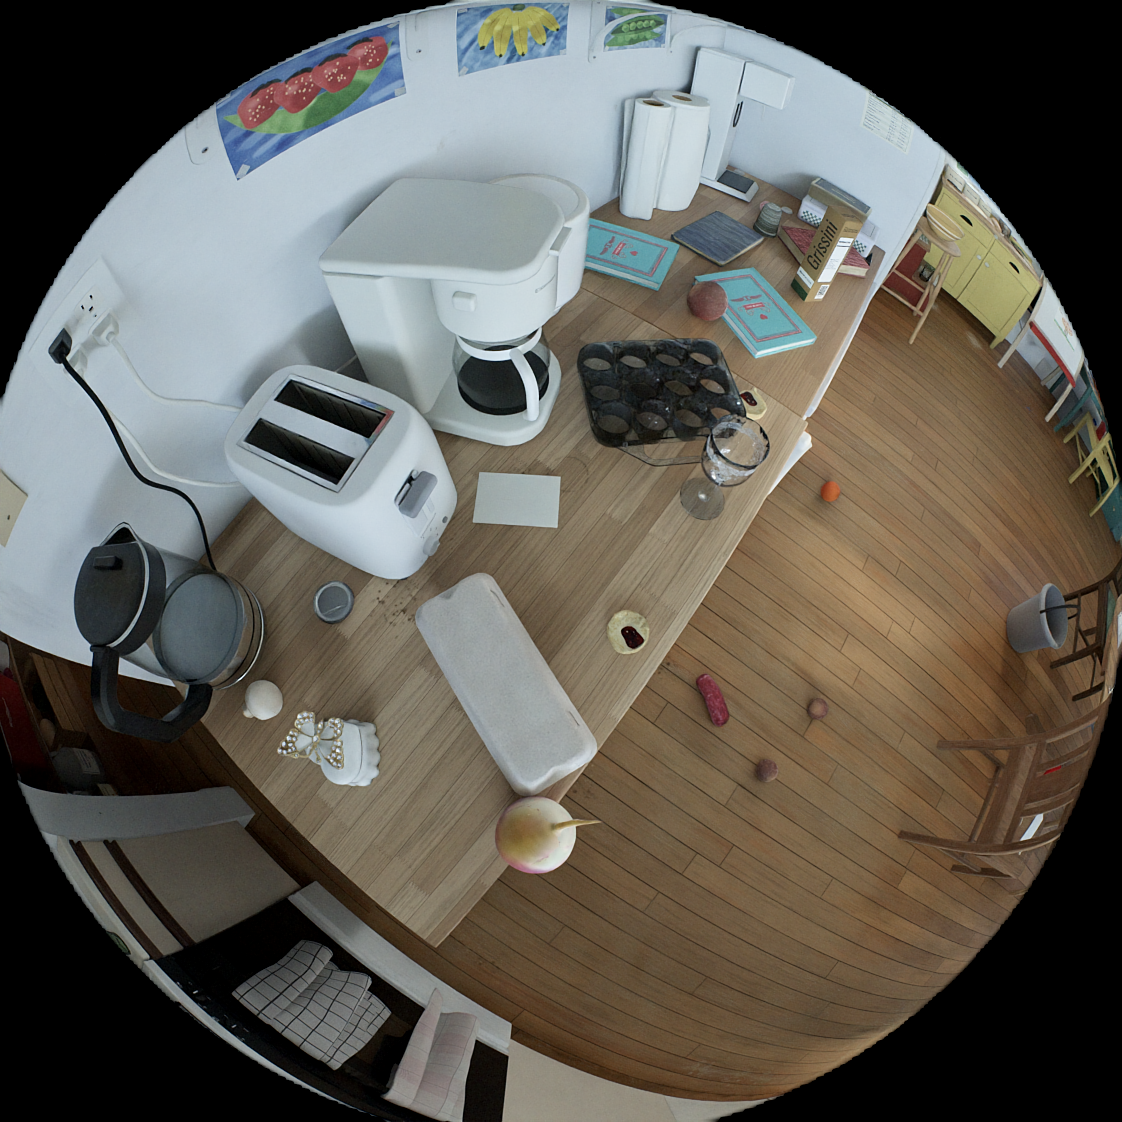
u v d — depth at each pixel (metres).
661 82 0.669
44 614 0.375
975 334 2.173
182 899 0.692
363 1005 0.731
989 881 1.167
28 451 0.270
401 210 0.429
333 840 0.501
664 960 1.184
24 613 0.336
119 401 0.366
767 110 0.787
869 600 1.571
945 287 2.098
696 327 0.766
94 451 0.366
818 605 1.562
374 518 0.456
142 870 0.654
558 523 0.638
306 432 0.458
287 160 0.343
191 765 1.324
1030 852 0.809
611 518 0.642
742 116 0.851
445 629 0.509
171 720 0.434
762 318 0.759
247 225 0.369
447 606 0.518
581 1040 1.078
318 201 0.420
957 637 1.528
